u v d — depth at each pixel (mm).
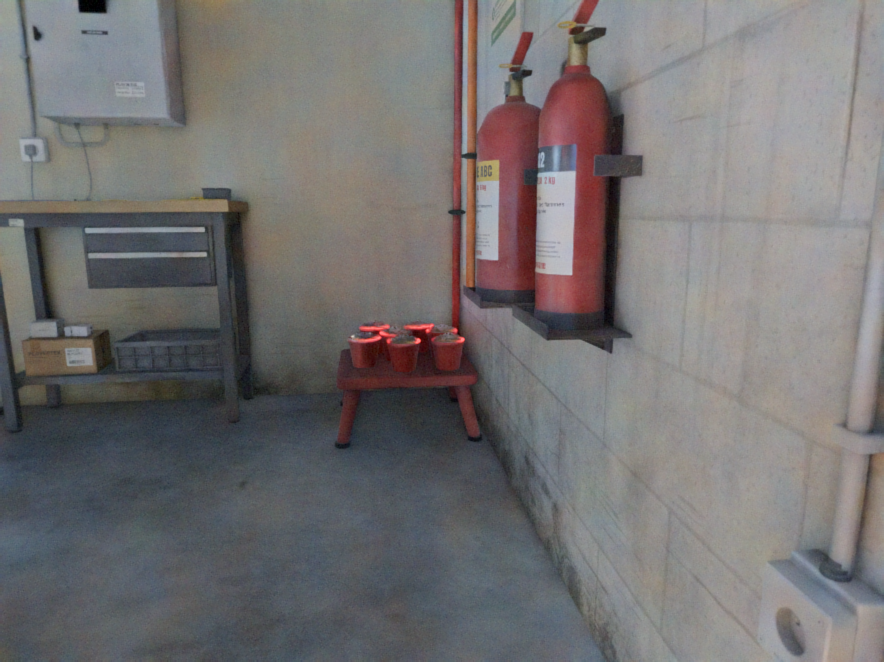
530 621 1248
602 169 909
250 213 2627
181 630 1227
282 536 1580
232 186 2597
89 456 2103
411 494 1809
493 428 2118
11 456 2107
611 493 1084
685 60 793
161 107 2290
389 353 2223
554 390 1402
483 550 1509
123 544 1546
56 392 2625
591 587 1199
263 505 1746
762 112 644
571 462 1297
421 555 1489
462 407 2222
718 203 729
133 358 2404
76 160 2503
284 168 2609
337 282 2729
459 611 1281
